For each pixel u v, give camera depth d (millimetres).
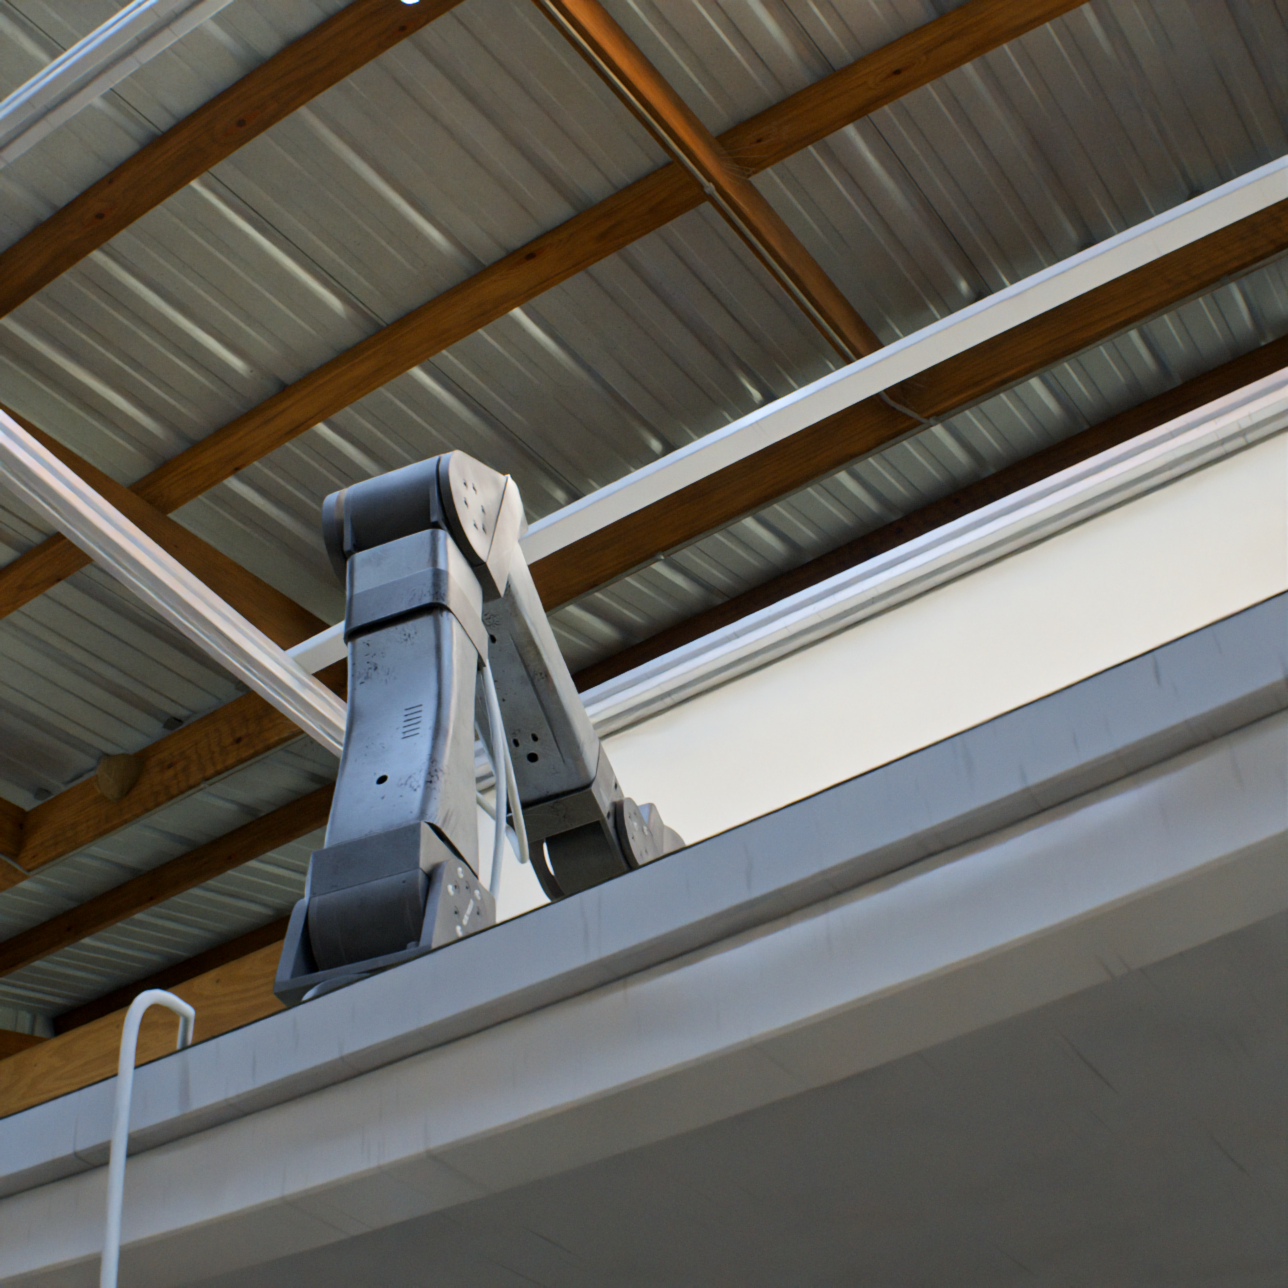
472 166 2922
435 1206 591
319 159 2856
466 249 3097
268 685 2000
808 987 518
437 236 3054
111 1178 575
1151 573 1792
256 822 4662
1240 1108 671
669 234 3118
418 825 804
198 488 3412
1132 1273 797
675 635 4223
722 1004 531
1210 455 1819
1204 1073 644
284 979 771
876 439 3297
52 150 2736
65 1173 649
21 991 5480
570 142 2911
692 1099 543
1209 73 2943
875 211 3135
